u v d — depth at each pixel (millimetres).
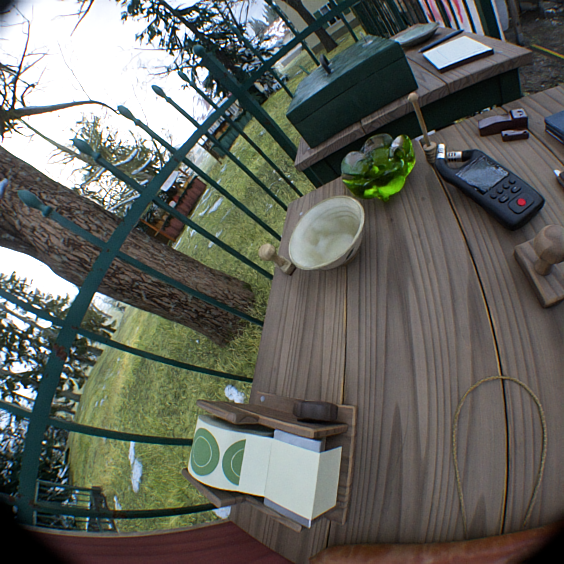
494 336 154
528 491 69
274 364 294
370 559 87
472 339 160
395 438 158
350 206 286
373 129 359
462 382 149
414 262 236
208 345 1987
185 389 1851
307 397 236
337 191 405
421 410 159
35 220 812
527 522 54
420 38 374
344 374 228
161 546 109
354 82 313
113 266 1133
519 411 107
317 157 428
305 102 354
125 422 2456
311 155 427
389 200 308
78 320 326
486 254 184
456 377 154
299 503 114
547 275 124
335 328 262
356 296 266
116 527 1397
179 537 131
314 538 136
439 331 184
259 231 2395
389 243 272
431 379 167
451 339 173
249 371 1383
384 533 111
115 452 2289
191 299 1495
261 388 286
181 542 125
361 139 405
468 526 80
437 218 241
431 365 173
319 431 148
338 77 311
